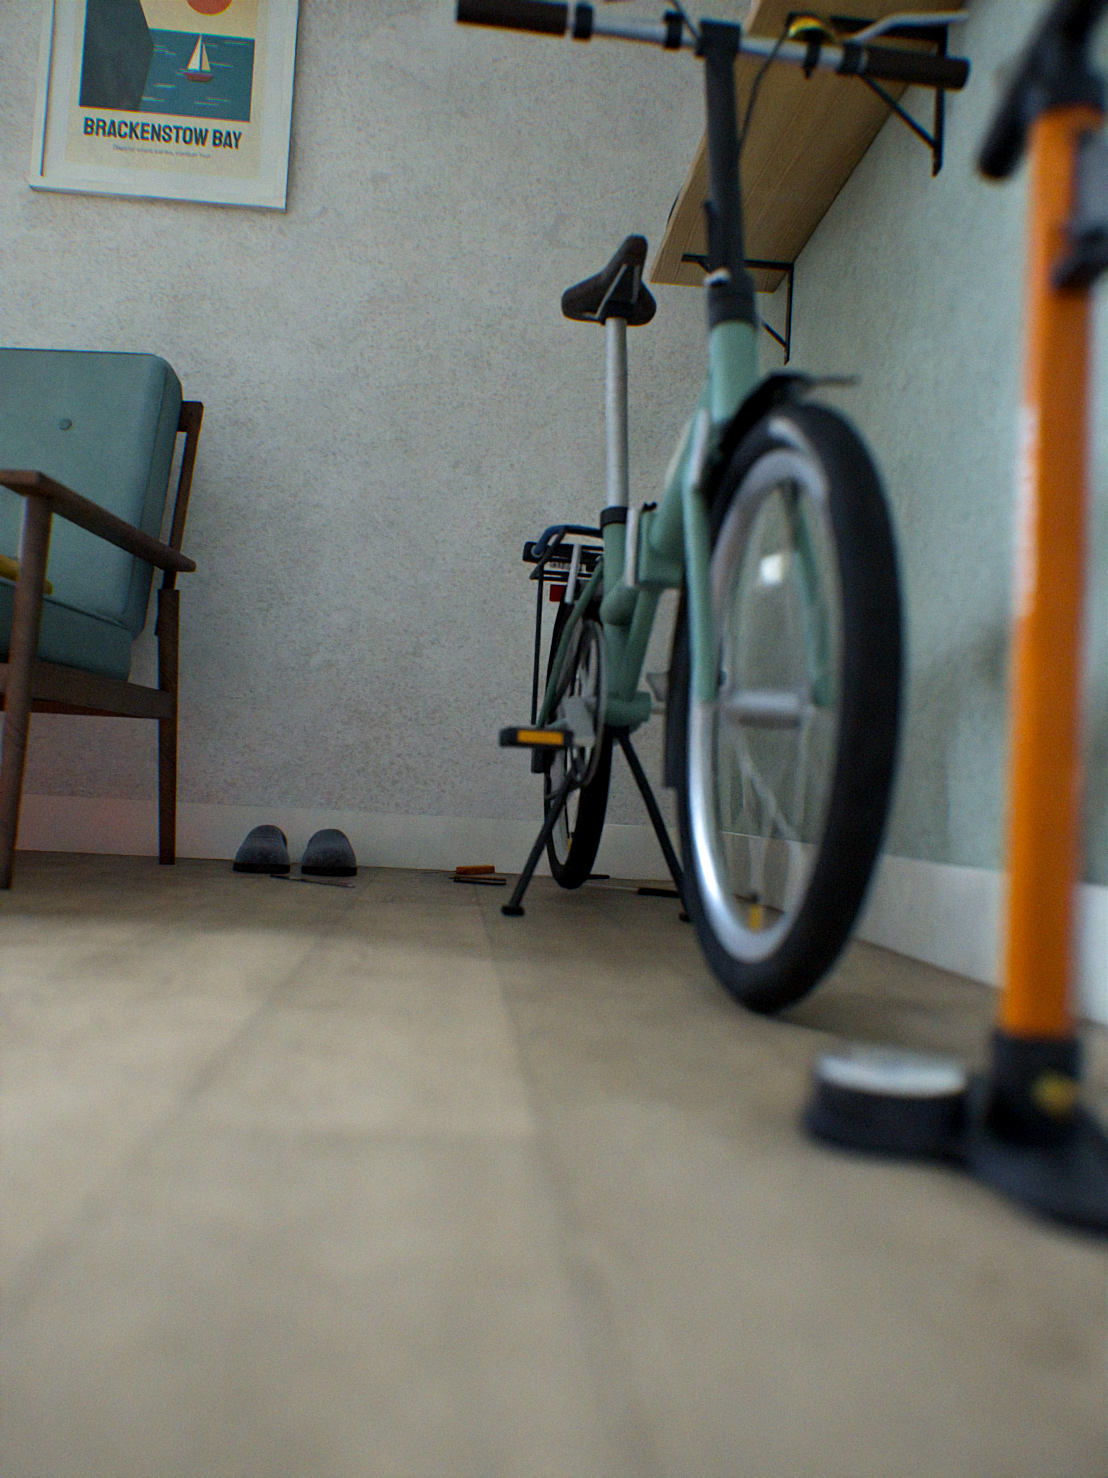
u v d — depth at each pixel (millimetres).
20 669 1662
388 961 1161
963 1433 328
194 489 2549
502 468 2604
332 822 2527
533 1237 456
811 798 1904
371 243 2602
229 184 2571
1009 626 1255
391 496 2582
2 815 1643
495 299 2618
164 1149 539
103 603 2134
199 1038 773
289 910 1576
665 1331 381
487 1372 348
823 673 1030
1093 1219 483
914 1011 1031
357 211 2603
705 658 1019
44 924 1300
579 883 1940
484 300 2616
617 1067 754
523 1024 878
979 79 1412
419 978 1066
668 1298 406
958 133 1465
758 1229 478
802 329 2112
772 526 2240
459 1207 484
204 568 2544
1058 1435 329
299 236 2590
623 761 2597
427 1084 684
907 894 1449
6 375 2273
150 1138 554
